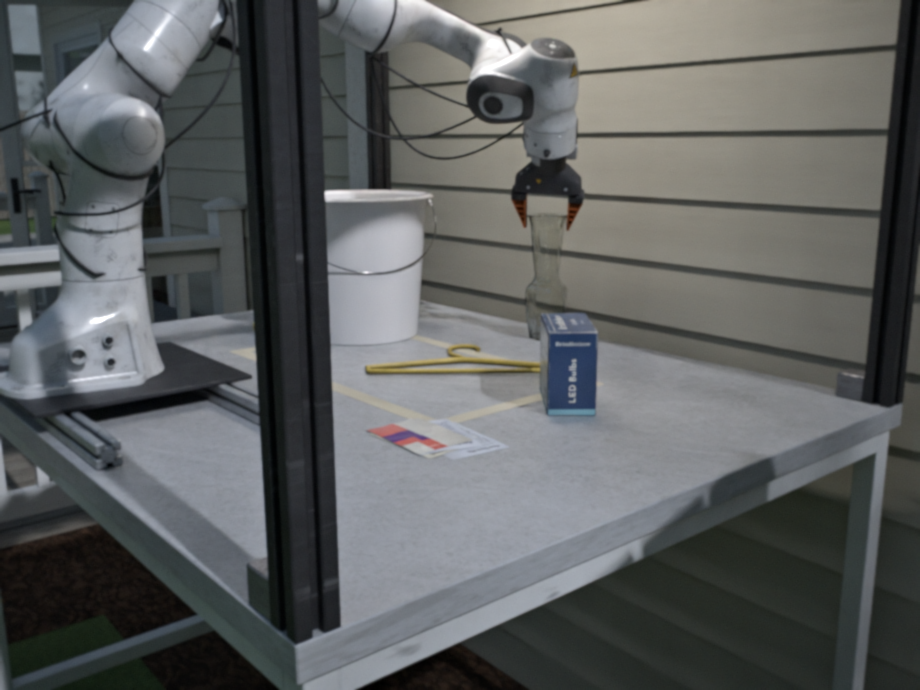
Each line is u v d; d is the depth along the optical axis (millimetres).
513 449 1085
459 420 1197
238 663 2210
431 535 850
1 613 1708
